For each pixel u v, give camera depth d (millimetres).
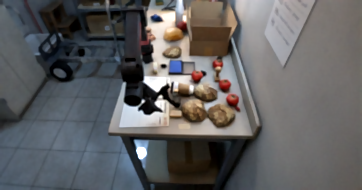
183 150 1256
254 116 764
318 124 422
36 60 2100
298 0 497
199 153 1241
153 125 813
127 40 663
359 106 317
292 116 529
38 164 1603
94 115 1972
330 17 386
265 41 715
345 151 344
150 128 806
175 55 1128
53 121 1918
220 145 1512
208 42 1091
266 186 677
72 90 2223
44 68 2338
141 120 831
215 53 1145
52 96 2158
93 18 2758
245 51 948
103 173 1560
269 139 669
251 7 863
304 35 477
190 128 806
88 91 2211
